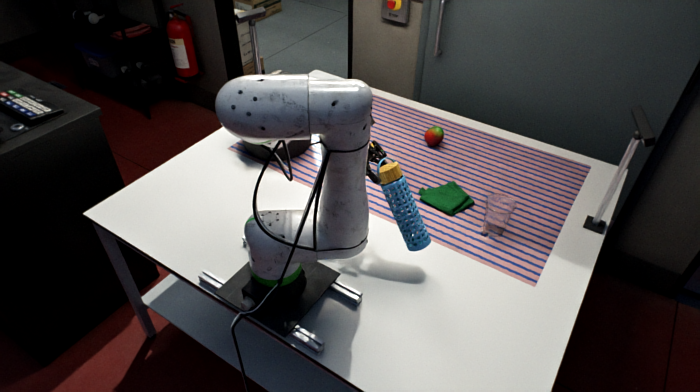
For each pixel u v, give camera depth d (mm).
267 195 1674
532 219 1599
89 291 2007
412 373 1174
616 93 1854
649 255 2213
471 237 1530
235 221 1572
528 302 1342
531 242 1517
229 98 852
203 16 3004
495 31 1980
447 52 2151
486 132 2000
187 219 1576
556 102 2001
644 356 2040
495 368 1188
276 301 1268
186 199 1652
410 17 2220
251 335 1826
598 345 2075
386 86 2513
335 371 1175
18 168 1576
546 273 1423
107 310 2131
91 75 3559
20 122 1649
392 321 1287
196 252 1466
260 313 1258
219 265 1428
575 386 1932
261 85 860
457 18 2039
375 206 1637
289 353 1770
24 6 3986
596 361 2017
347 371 1176
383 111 2118
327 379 1695
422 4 2152
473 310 1318
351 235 1129
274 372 1713
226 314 1896
